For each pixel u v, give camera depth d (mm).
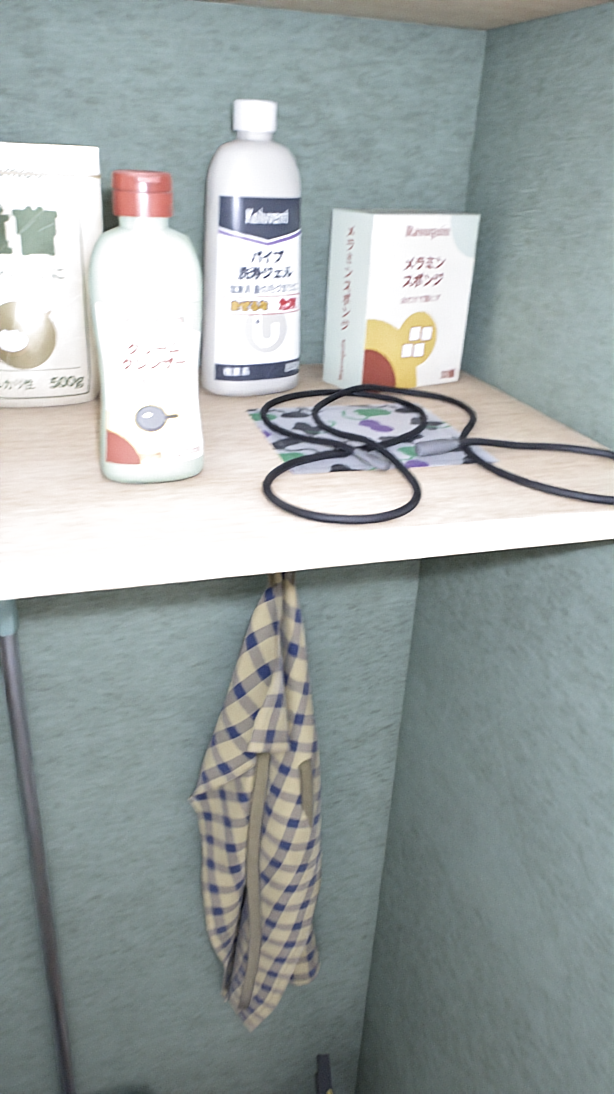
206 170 765
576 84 664
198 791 1007
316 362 880
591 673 715
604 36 628
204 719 1046
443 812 1039
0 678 933
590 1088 775
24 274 648
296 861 1043
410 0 651
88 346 686
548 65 697
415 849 1140
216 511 511
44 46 686
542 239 728
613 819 704
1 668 928
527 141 736
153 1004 1257
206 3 707
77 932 1143
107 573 454
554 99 693
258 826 935
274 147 673
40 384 677
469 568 914
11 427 638
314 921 1284
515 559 819
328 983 1364
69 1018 1215
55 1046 1232
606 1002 738
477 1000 993
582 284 680
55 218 648
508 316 792
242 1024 1344
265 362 739
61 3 677
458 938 1030
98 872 1106
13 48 680
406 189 828
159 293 491
